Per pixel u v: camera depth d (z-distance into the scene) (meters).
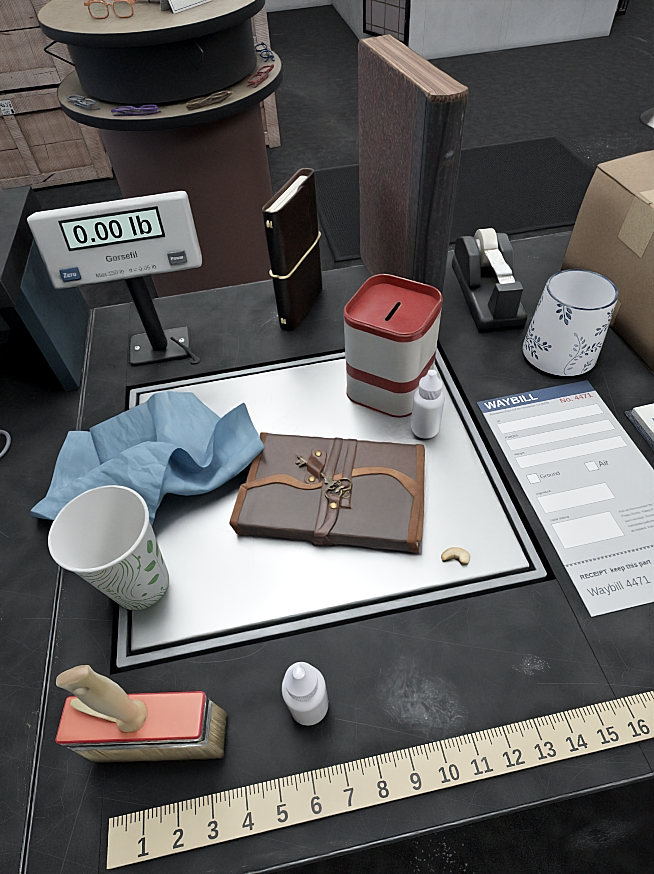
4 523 0.580
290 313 0.729
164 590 0.517
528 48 4.141
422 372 0.613
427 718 0.440
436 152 0.547
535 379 0.669
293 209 0.647
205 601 0.513
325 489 0.552
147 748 0.393
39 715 0.458
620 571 0.508
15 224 0.607
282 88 3.903
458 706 0.445
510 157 3.040
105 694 0.327
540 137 3.175
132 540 0.520
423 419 0.590
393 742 0.431
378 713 0.445
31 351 0.755
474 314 0.734
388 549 0.536
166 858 0.393
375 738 0.433
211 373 0.712
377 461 0.578
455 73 3.901
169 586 0.524
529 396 0.651
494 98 3.583
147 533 0.449
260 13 2.793
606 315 0.604
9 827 0.410
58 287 0.622
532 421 0.626
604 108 3.392
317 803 0.404
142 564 0.456
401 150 0.603
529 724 0.429
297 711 0.401
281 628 0.494
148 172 1.757
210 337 0.753
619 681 0.450
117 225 0.597
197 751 0.408
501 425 0.625
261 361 0.717
